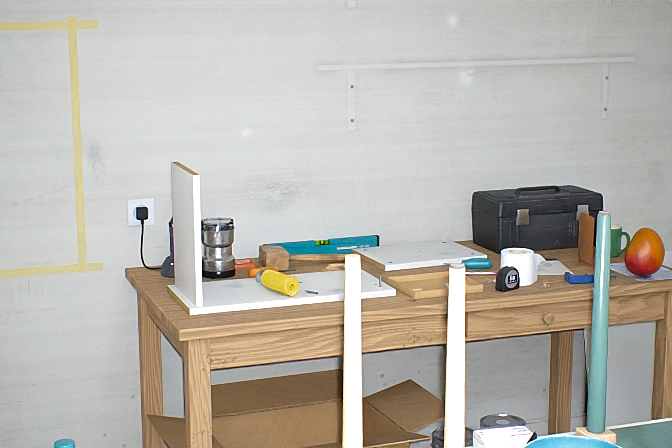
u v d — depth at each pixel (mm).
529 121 4306
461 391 1945
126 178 3858
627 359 4535
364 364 4259
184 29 3834
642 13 4381
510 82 4253
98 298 3897
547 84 4304
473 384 4423
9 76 3681
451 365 1936
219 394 4013
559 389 4421
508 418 4234
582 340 4547
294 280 3448
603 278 2299
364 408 4071
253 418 3948
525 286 3637
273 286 3478
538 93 4298
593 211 4147
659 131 4496
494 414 4270
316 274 3715
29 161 3747
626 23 4367
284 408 3983
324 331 3392
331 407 4046
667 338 3767
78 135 3782
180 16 3823
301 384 4113
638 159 4487
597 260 2299
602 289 2303
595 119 4395
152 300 3502
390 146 4144
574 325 3650
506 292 3568
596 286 2308
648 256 3682
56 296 3850
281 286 3442
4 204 3745
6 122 3703
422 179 4206
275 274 3486
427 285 3636
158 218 3916
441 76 4161
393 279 3669
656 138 4497
